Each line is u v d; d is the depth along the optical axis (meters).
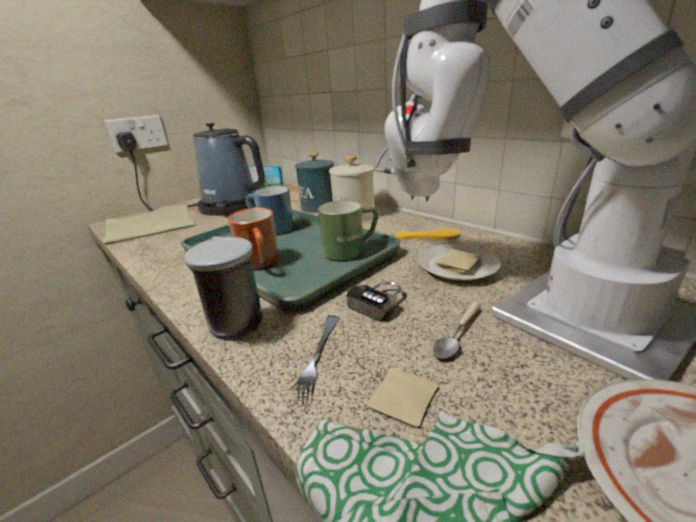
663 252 0.439
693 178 0.482
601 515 0.264
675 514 0.257
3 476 1.048
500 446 0.313
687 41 0.467
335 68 0.931
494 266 0.597
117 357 1.173
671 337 0.410
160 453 1.359
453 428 0.334
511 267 0.614
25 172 0.893
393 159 0.573
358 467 0.305
